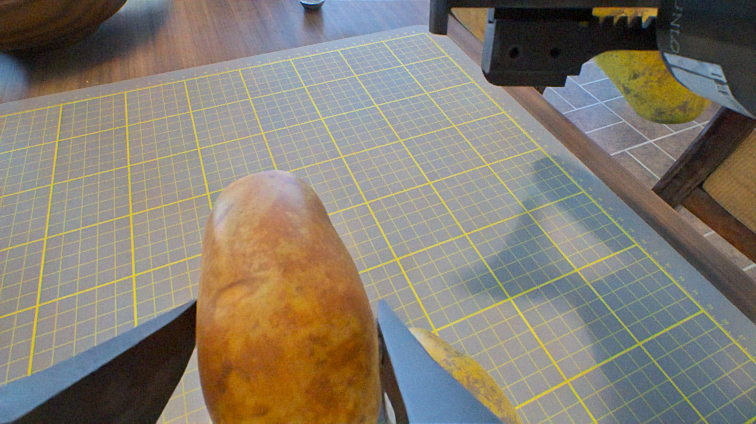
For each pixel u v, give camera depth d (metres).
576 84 1.721
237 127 0.316
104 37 0.408
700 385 0.198
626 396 0.194
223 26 0.428
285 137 0.310
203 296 0.110
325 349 0.106
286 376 0.100
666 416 0.189
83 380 0.080
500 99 0.348
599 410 0.190
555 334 0.213
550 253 0.246
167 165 0.287
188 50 0.395
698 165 0.542
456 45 0.406
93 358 0.087
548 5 0.105
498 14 0.118
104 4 0.361
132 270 0.232
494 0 0.106
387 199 0.271
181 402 0.188
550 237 0.254
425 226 0.257
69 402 0.077
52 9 0.325
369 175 0.285
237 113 0.327
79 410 0.080
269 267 0.108
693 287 0.233
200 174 0.282
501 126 0.324
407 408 0.070
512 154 0.303
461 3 0.107
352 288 0.123
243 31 0.422
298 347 0.102
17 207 0.260
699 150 0.535
